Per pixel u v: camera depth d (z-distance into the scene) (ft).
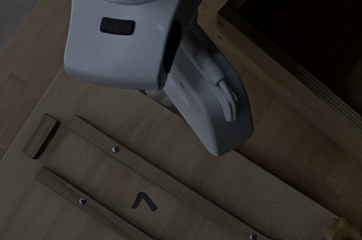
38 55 2.301
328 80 2.206
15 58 2.301
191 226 2.152
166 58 1.402
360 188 2.214
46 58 2.298
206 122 1.568
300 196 2.157
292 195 2.158
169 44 1.405
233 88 1.546
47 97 2.219
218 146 1.645
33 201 2.173
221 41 2.219
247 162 2.176
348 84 2.203
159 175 2.143
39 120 2.210
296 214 2.149
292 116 2.252
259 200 2.158
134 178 2.177
